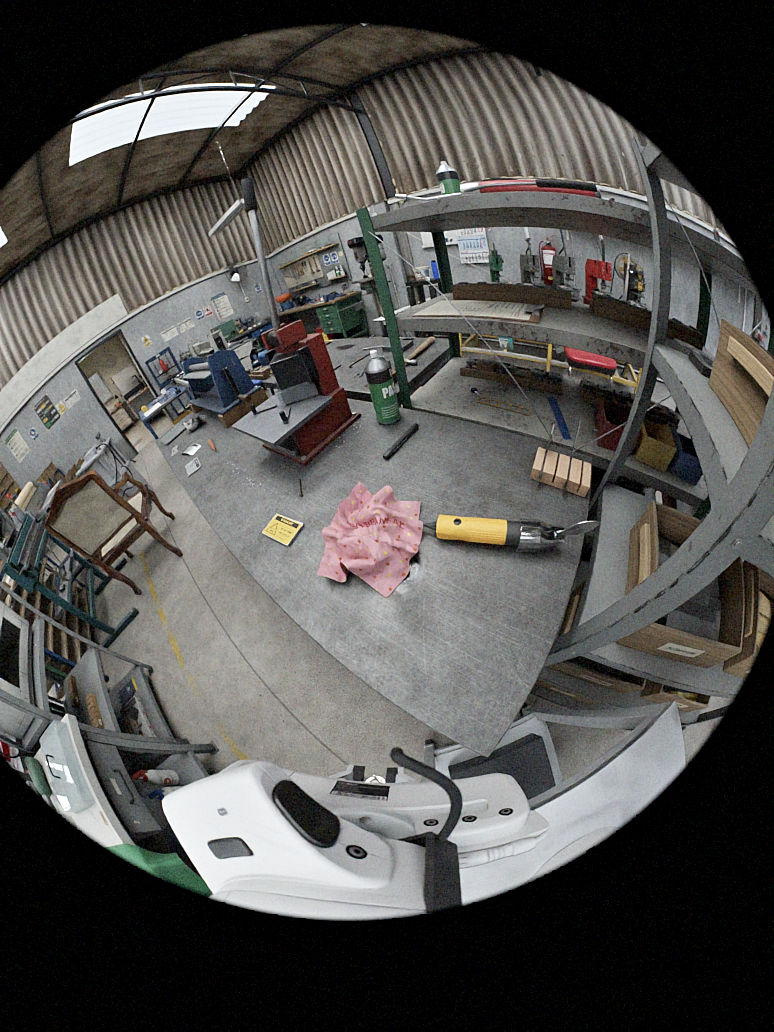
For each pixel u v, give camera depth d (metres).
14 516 0.997
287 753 0.688
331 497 0.565
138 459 3.623
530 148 0.797
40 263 1.166
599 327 0.348
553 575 0.307
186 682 0.990
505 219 0.373
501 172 1.301
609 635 0.176
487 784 0.071
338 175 2.309
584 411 0.564
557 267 1.526
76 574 1.571
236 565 1.545
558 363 1.927
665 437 0.344
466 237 2.182
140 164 1.058
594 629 0.206
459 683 0.252
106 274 2.298
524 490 0.433
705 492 0.229
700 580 0.063
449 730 0.208
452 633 0.306
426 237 2.513
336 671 0.961
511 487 0.448
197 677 1.013
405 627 0.333
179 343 3.807
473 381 0.819
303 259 3.883
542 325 0.392
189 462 0.889
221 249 3.607
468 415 0.690
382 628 0.341
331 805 0.069
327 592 0.407
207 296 3.822
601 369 1.359
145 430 4.828
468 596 0.337
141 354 3.355
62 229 1.095
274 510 0.584
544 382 0.663
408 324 0.599
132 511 1.369
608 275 1.045
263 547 0.513
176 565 1.667
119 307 2.722
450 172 0.384
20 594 0.743
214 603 1.364
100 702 0.515
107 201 1.368
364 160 1.951
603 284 1.160
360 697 0.851
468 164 1.420
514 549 0.363
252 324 4.507
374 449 0.644
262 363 1.576
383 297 0.580
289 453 0.699
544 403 0.637
